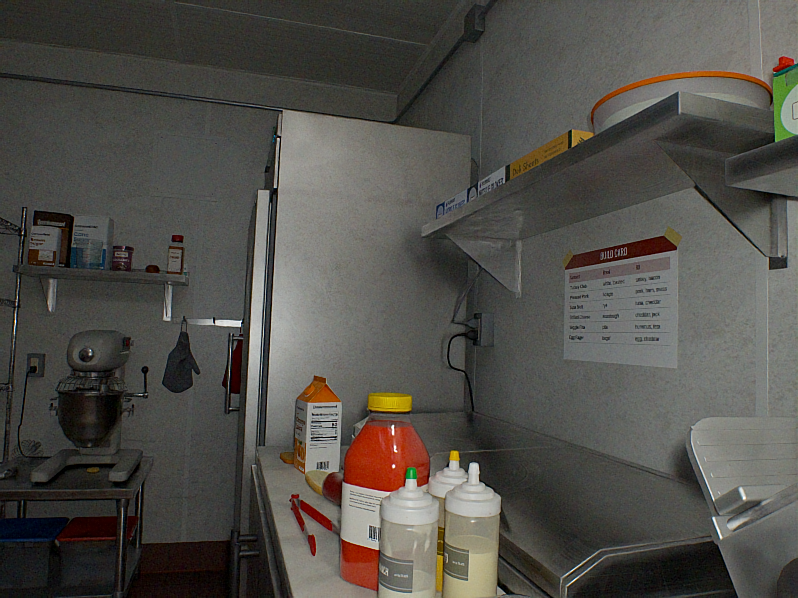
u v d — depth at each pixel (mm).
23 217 2792
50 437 2812
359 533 797
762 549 344
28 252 2606
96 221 2800
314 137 1927
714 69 1102
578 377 1493
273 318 1856
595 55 1492
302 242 1896
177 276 2759
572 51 1600
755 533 351
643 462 1238
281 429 1842
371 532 787
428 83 2777
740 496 369
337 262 1924
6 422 2719
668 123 820
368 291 1947
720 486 419
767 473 433
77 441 2418
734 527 380
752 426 459
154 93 3011
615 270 1370
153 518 2920
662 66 1246
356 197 1955
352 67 3088
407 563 665
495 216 1501
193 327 3029
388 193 1986
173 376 2925
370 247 1958
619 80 1391
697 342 1113
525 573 769
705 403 1084
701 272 1113
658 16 1263
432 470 1192
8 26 2721
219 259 3087
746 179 673
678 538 740
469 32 2232
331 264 1918
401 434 816
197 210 3070
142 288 2972
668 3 1233
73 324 2872
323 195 1924
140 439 2926
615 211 1383
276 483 1331
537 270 1728
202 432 3011
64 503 2811
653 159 984
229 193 3121
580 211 1402
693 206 1142
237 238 3119
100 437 2436
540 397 1669
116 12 2590
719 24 1093
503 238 1820
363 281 1944
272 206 1888
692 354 1124
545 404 1641
